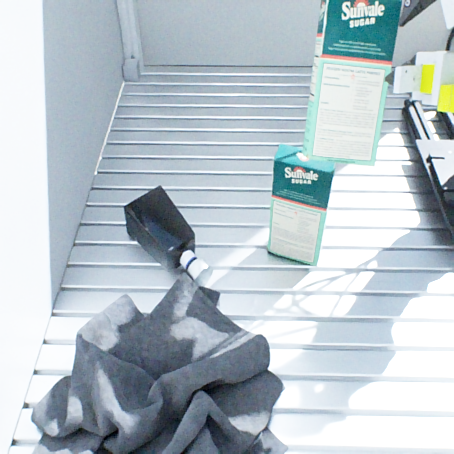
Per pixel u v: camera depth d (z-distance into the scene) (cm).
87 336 65.8
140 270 79.2
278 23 117.5
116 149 101.0
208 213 88.1
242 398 61.7
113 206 90.3
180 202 90.1
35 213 67.3
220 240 83.6
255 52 122.3
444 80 43.2
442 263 79.9
